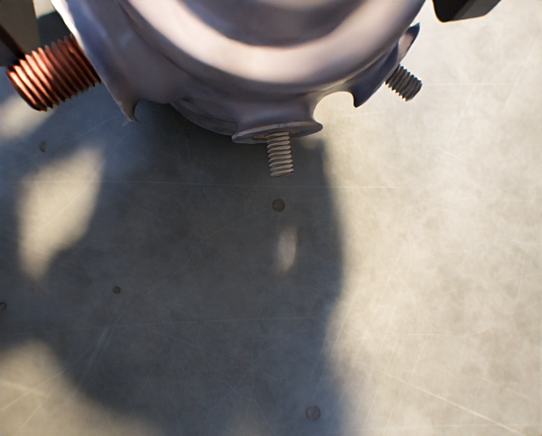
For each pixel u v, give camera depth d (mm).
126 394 111
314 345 118
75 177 107
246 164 114
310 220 117
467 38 123
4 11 64
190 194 112
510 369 128
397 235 122
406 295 123
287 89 59
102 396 110
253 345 116
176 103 99
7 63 71
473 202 125
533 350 129
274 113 68
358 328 120
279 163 74
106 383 110
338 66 59
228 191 113
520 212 128
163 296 111
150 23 55
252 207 115
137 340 111
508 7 125
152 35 56
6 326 106
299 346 118
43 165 106
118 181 109
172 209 111
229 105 71
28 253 106
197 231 112
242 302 115
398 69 76
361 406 121
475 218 125
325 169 118
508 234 127
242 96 66
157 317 111
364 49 60
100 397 110
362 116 119
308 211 117
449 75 123
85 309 108
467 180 125
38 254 106
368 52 60
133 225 110
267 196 115
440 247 124
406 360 123
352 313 120
